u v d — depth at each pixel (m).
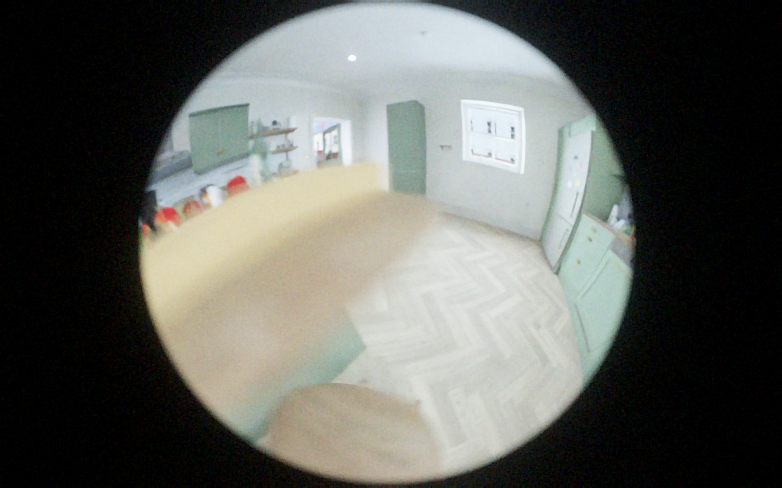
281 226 0.103
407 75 1.438
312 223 0.120
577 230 0.678
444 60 0.844
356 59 0.918
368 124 2.675
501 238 1.874
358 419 0.111
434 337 0.814
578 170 0.530
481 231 2.075
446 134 2.020
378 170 0.197
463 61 0.752
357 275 0.078
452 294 1.124
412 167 2.362
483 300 1.015
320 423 0.091
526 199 1.698
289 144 1.599
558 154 0.901
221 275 0.057
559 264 0.962
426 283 1.260
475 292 1.105
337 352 0.528
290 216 0.108
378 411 0.127
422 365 0.647
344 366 0.613
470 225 2.261
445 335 0.814
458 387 0.471
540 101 0.638
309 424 0.083
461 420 0.279
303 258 0.077
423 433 0.082
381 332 0.878
